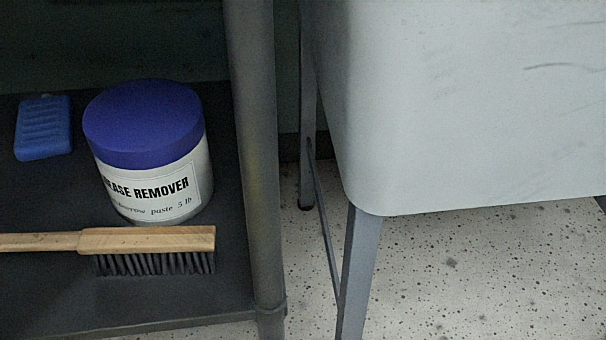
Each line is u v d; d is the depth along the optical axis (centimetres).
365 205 53.0
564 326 104.2
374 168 48.4
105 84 110.2
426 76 40.1
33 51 102.7
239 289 74.5
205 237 72.3
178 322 71.2
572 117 46.2
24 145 89.6
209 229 73.3
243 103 46.6
